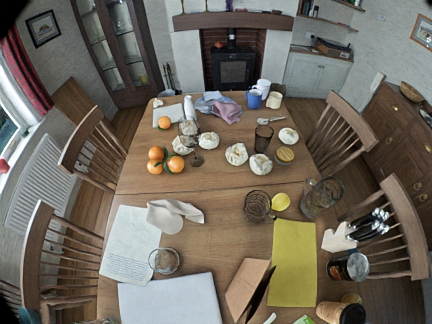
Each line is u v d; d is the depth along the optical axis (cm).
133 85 194.9
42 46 73.0
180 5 122.6
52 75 96.8
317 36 184.7
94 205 132.5
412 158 93.5
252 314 22.0
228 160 67.0
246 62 183.6
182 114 88.3
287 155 66.9
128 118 209.9
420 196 83.2
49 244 86.5
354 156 73.6
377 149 134.2
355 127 72.6
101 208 131.1
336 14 151.7
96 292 88.1
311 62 188.7
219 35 184.4
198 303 37.9
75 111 130.7
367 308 78.4
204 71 209.7
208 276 42.5
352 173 154.0
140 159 70.2
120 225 52.2
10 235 53.1
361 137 68.8
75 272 94.0
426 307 54.7
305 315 35.6
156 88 205.3
